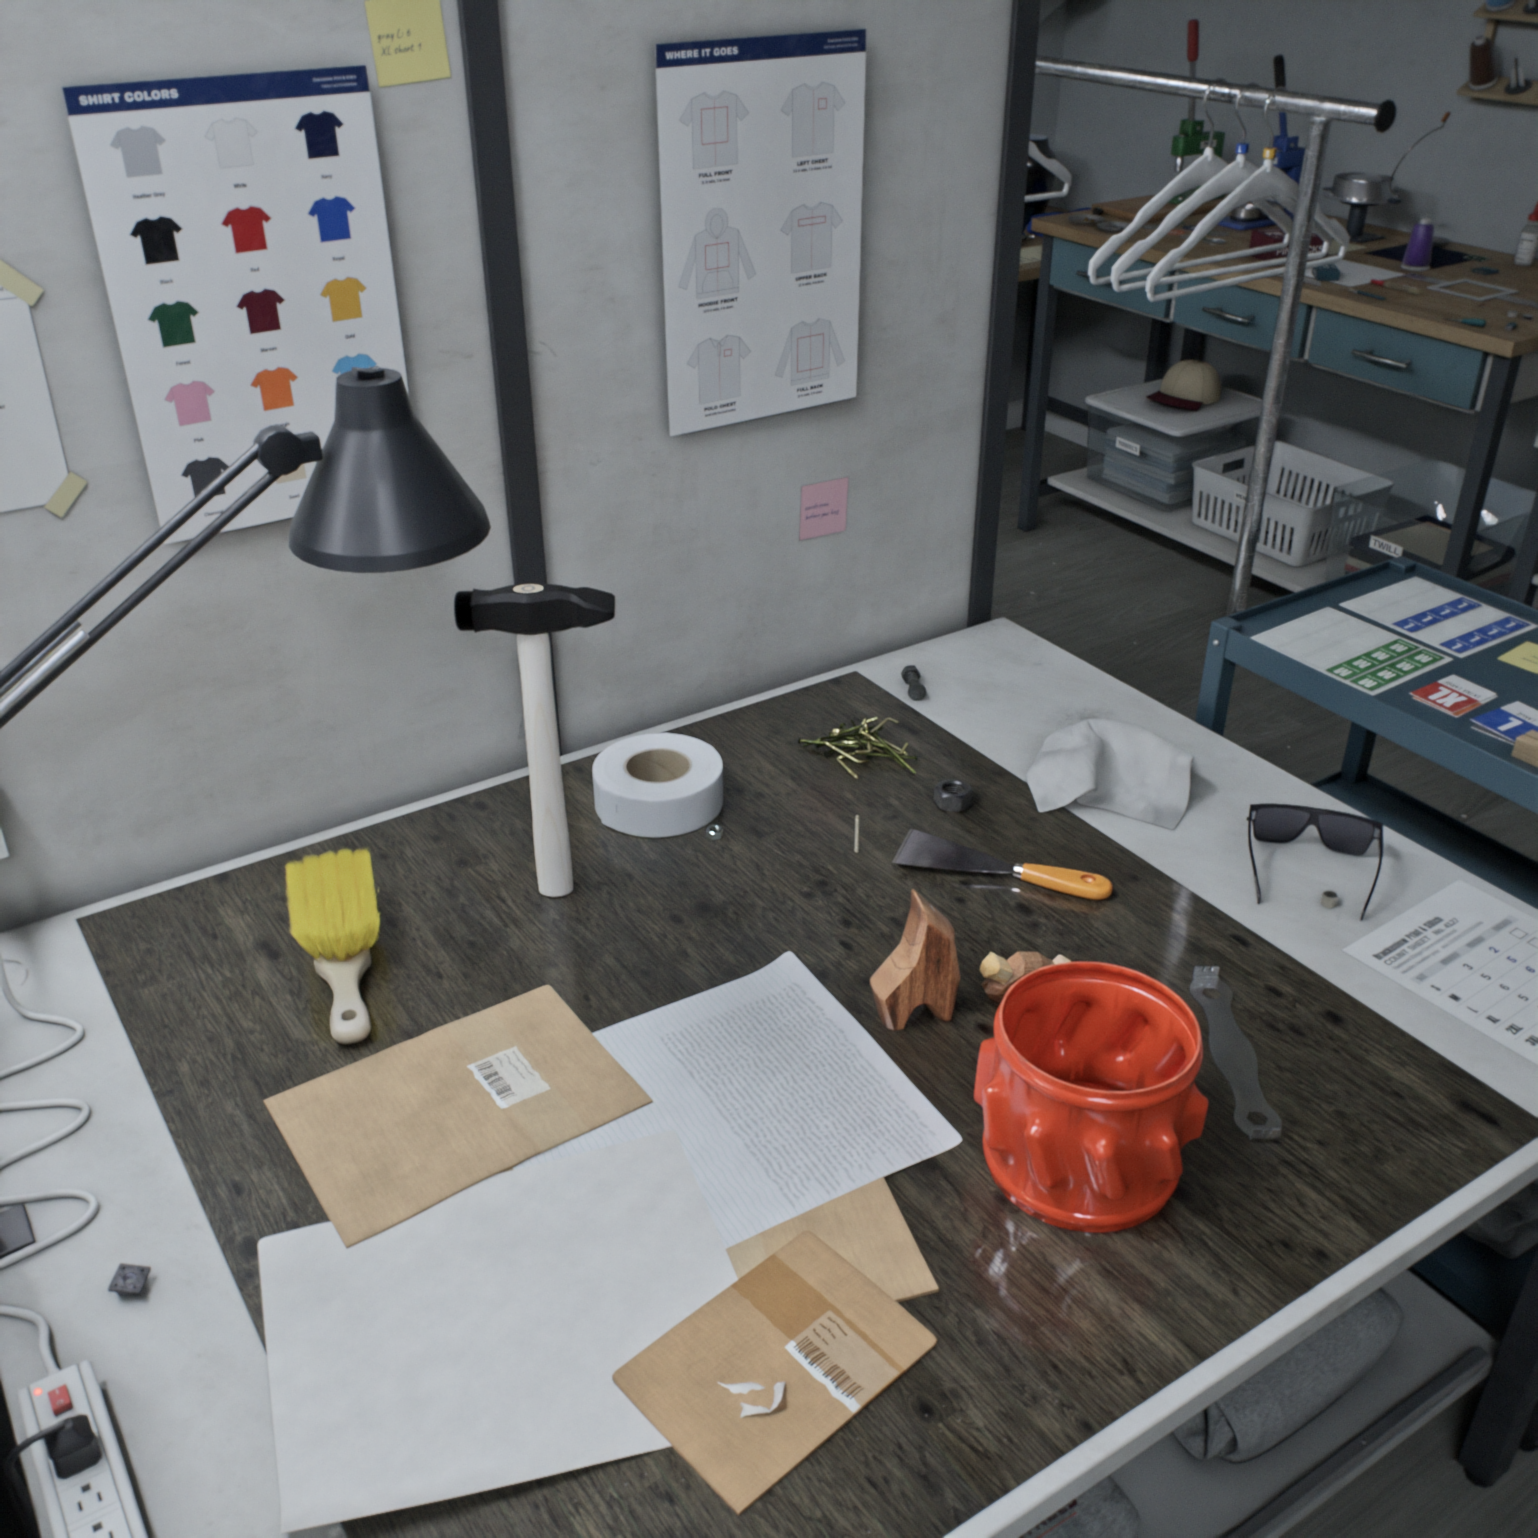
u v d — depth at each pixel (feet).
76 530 4.967
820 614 6.943
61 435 4.815
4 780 5.194
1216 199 13.865
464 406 5.532
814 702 6.791
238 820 5.756
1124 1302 3.988
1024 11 6.094
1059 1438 3.648
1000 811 6.020
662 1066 4.748
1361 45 12.899
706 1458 3.591
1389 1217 4.233
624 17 5.233
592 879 5.629
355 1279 4.055
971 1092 4.662
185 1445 3.640
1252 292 11.776
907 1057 4.797
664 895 5.542
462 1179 4.326
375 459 3.673
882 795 6.123
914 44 5.914
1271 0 13.495
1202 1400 3.792
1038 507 15.480
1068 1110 3.987
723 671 6.769
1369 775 7.623
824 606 6.935
